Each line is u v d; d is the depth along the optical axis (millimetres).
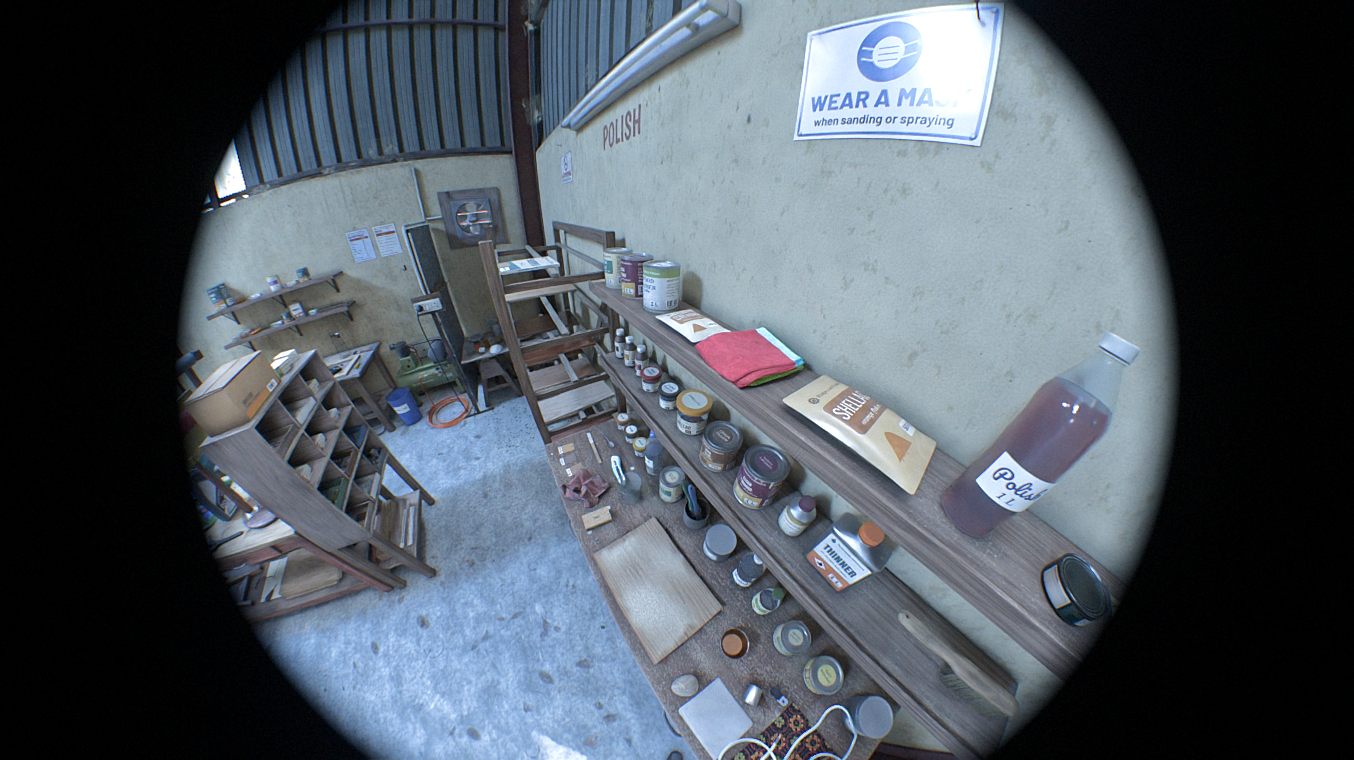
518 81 1715
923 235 298
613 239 1031
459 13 1174
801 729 433
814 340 505
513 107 1826
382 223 1725
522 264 1092
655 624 680
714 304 725
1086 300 158
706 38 421
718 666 594
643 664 592
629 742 719
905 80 228
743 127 466
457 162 1868
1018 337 233
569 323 1866
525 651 995
